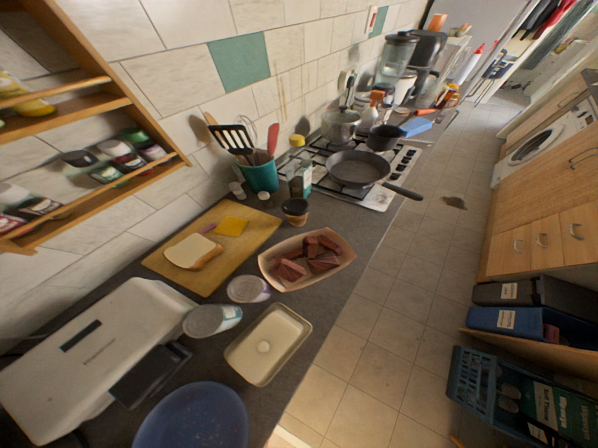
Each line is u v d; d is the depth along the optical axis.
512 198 1.489
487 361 0.900
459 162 2.229
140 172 0.352
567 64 2.928
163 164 0.392
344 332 1.161
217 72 0.414
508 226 1.336
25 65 0.231
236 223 0.560
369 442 0.891
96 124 0.308
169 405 0.334
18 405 0.271
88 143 0.313
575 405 0.791
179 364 0.344
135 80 0.316
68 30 0.211
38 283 0.366
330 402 0.972
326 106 0.890
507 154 2.032
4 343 0.375
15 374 0.291
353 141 0.871
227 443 0.310
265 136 0.660
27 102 0.221
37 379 0.288
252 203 0.637
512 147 2.076
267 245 0.541
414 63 1.014
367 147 0.843
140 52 0.303
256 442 0.316
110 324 0.333
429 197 1.873
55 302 0.409
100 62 0.240
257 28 0.431
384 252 1.497
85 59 0.244
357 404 0.969
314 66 0.663
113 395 0.291
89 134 0.308
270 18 0.442
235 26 0.393
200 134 0.463
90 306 0.364
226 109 0.481
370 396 0.988
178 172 0.472
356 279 0.486
